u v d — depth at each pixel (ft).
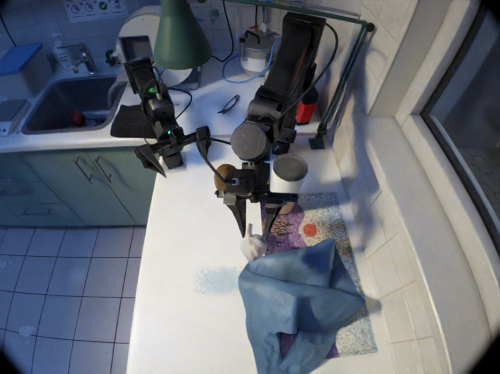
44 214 4.506
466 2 1.272
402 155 1.941
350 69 2.254
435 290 1.345
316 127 3.292
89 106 4.308
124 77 3.024
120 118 3.179
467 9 1.291
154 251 2.311
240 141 1.429
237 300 2.078
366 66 2.164
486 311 1.238
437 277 1.388
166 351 1.843
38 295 4.665
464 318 1.242
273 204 1.550
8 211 4.627
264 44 3.553
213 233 2.423
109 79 3.956
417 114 1.993
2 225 5.528
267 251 2.324
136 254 5.262
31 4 3.369
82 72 4.047
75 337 4.273
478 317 1.236
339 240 2.391
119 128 3.089
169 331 1.928
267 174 1.639
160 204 2.600
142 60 2.604
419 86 1.838
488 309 1.225
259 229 2.452
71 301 4.648
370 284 2.152
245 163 1.652
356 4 2.224
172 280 2.164
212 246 2.348
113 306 4.642
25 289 4.711
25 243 5.299
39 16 3.552
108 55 3.983
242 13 3.848
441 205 1.677
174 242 2.365
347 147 2.647
